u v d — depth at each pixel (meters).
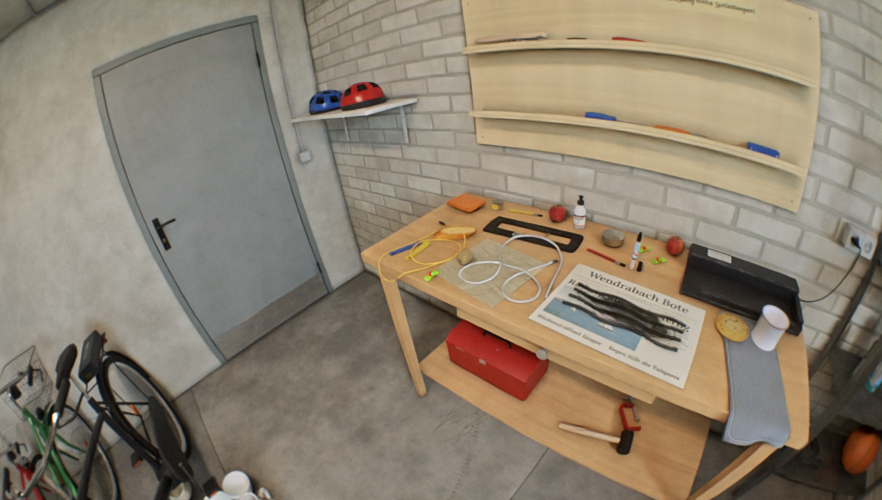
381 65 1.435
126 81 0.956
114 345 1.228
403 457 1.318
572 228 1.111
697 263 0.801
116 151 1.047
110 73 0.859
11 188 0.524
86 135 0.874
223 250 1.723
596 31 0.768
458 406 1.531
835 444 0.512
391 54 1.359
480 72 1.112
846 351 0.512
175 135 1.298
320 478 1.228
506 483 1.161
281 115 1.767
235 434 1.413
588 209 1.134
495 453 1.290
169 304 1.510
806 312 0.643
